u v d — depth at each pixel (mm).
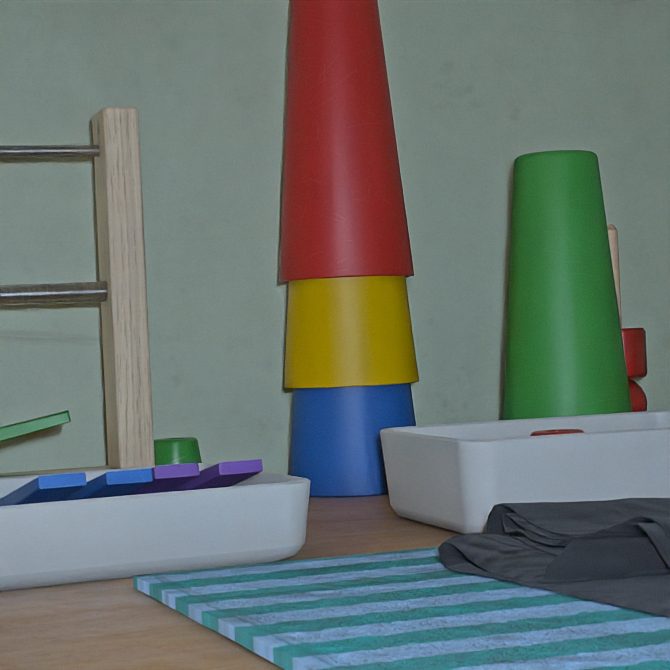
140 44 947
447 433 777
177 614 523
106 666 445
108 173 833
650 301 1061
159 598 550
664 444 684
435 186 1010
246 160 968
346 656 418
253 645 451
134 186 837
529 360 848
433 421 1007
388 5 1001
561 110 1041
